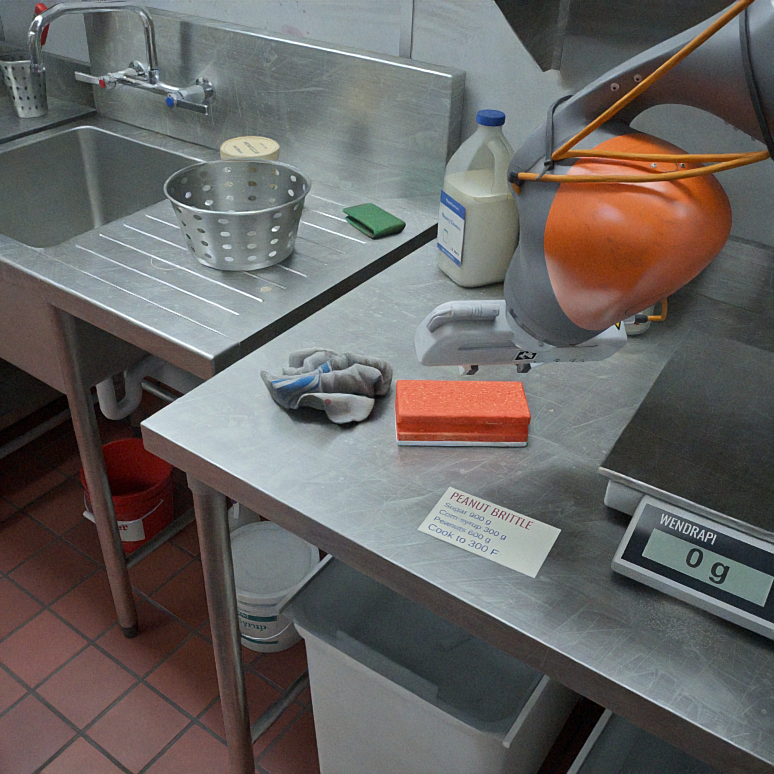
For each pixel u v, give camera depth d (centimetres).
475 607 77.8
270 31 155.2
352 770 119.4
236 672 125.0
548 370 110.3
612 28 121.4
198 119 172.1
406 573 81.5
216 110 167.9
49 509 215.2
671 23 116.3
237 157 141.0
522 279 67.8
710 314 124.2
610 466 85.1
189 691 173.1
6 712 167.1
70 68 192.2
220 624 118.0
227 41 157.9
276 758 161.7
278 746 163.8
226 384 105.2
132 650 180.9
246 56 156.9
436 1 135.6
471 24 134.0
